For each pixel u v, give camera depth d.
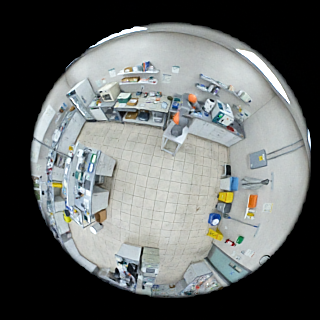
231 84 1.091
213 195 2.358
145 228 1.835
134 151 2.325
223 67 0.764
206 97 1.744
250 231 0.911
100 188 1.734
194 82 1.398
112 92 1.375
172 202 2.149
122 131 2.409
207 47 0.417
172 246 1.754
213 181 2.467
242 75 0.711
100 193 1.428
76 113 1.497
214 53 0.510
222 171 2.603
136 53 0.645
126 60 0.777
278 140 0.804
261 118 1.259
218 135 2.294
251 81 0.705
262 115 1.198
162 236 1.831
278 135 0.787
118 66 0.885
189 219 2.080
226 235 1.553
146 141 2.448
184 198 2.221
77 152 1.066
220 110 1.540
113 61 0.679
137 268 0.720
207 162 2.586
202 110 1.944
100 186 1.892
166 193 2.187
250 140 1.763
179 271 1.309
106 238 1.431
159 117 2.147
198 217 2.126
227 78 0.989
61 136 1.105
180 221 2.034
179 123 1.295
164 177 2.283
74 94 0.754
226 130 1.963
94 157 1.256
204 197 2.304
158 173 2.285
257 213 1.009
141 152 2.348
